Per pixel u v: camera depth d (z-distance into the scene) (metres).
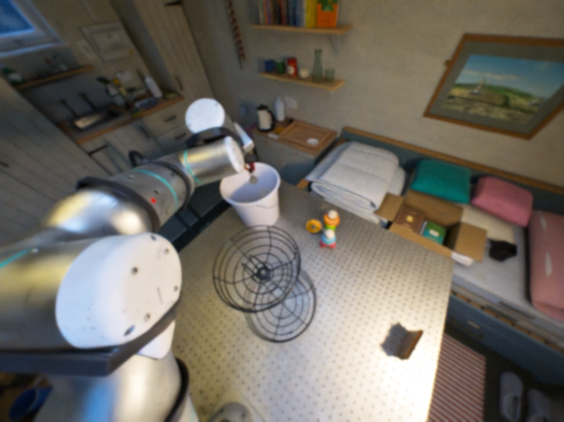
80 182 0.241
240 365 0.660
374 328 0.708
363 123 1.682
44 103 1.811
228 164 0.462
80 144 1.729
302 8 1.223
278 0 1.287
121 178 0.275
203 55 2.261
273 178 0.943
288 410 0.587
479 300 1.136
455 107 1.238
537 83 0.985
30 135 1.463
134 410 0.158
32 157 1.519
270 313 0.756
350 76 1.488
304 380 0.628
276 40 1.628
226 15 1.748
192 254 0.935
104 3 1.849
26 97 1.717
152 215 0.270
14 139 1.412
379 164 1.374
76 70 1.796
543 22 0.869
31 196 1.600
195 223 2.156
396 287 0.794
